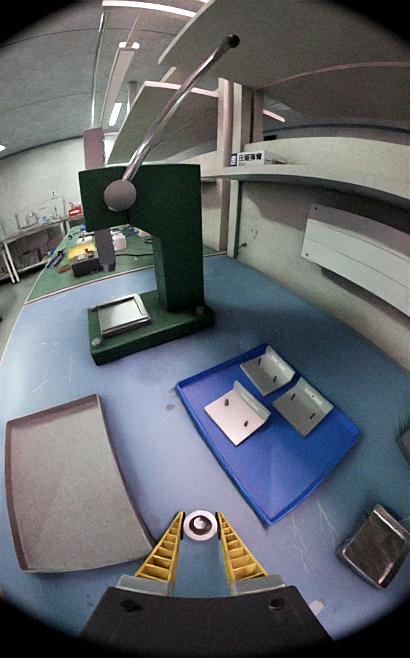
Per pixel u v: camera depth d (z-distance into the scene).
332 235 0.302
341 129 1.556
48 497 0.112
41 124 1.192
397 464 0.135
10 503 0.084
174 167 0.211
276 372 0.265
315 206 0.307
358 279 0.284
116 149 0.955
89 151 0.158
